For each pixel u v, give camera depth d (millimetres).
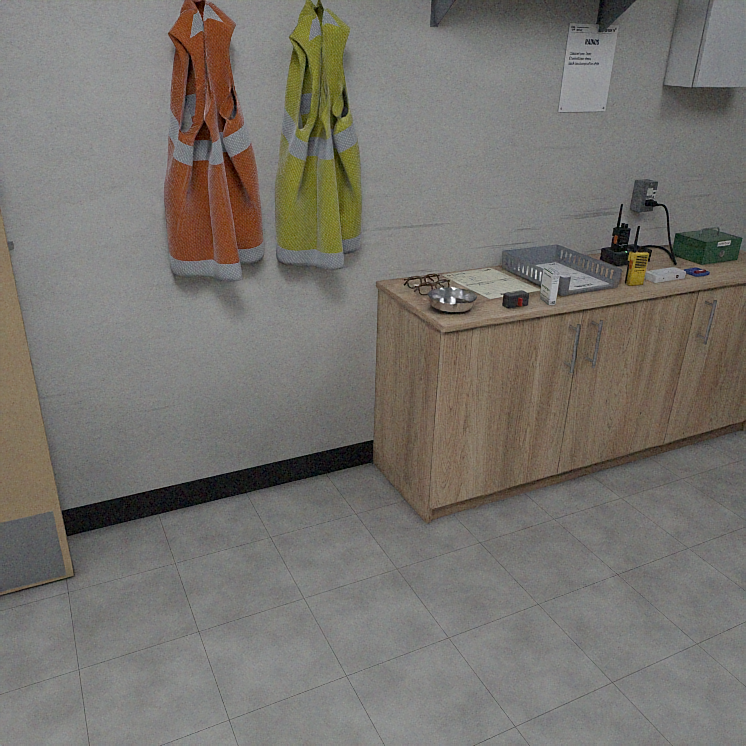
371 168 2238
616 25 2426
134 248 2012
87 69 1786
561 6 2308
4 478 1887
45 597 2025
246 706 1716
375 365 2549
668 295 2439
